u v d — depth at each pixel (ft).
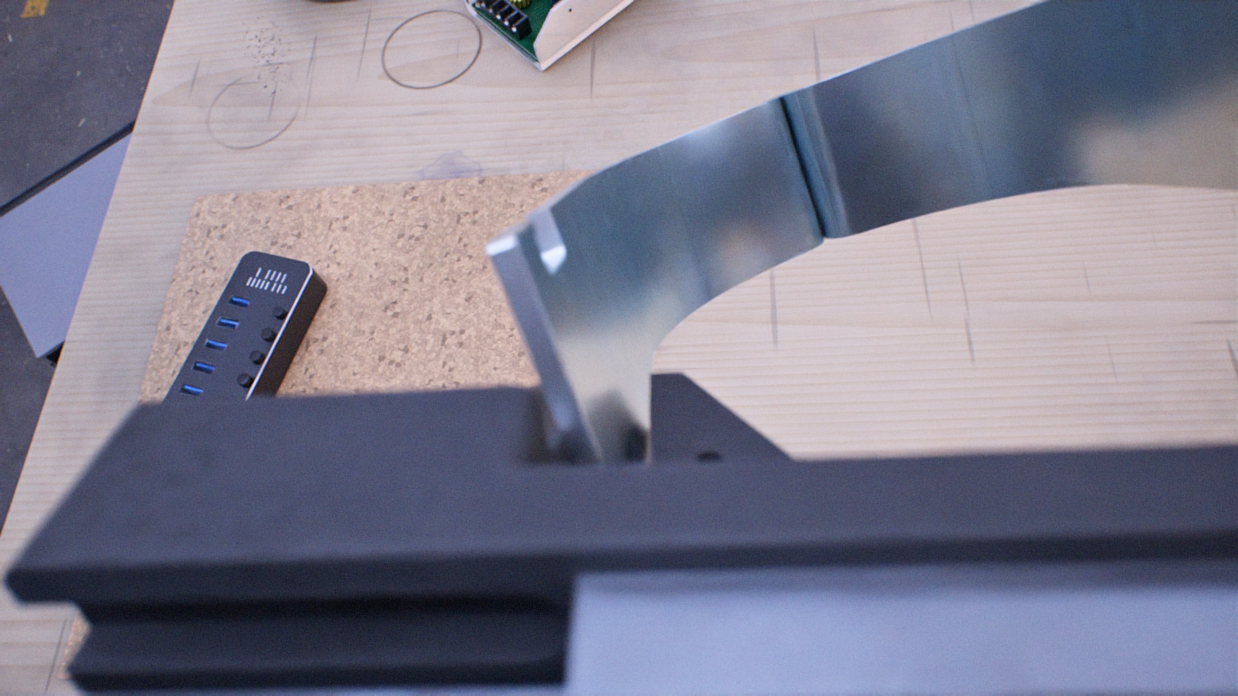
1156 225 1.478
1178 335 1.391
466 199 1.714
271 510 0.180
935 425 1.386
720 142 0.563
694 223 0.552
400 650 0.188
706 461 0.179
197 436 0.203
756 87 1.737
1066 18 0.453
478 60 1.885
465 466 0.185
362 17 1.999
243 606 0.194
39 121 6.337
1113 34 0.427
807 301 1.515
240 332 1.568
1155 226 1.478
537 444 0.203
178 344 1.667
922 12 1.756
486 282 1.622
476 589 0.171
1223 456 0.167
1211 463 0.166
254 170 1.845
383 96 1.882
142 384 1.639
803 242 0.588
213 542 0.174
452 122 1.820
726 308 1.533
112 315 1.734
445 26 1.946
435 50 1.918
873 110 0.557
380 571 0.170
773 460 0.178
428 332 1.594
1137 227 1.482
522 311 0.246
